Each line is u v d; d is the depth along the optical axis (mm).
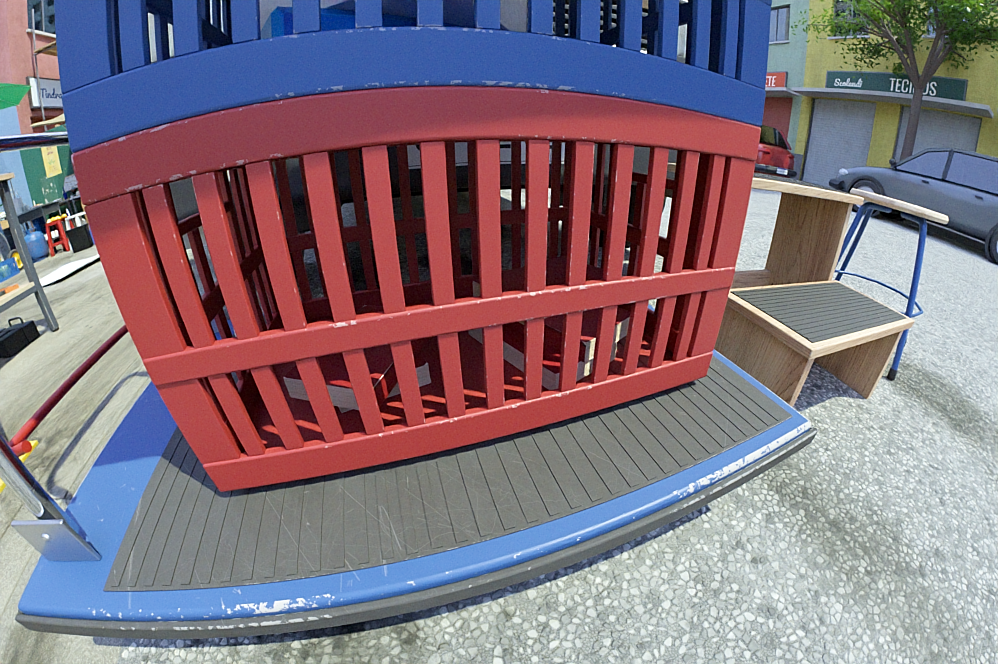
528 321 302
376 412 289
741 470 332
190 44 128
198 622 177
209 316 293
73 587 152
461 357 471
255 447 260
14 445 160
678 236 318
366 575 233
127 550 198
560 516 286
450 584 241
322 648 302
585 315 461
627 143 257
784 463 541
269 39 146
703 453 342
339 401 335
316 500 286
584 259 293
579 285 303
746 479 336
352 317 246
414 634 333
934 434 543
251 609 194
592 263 643
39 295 846
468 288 644
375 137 197
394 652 312
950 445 506
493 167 234
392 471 324
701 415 393
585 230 281
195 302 196
